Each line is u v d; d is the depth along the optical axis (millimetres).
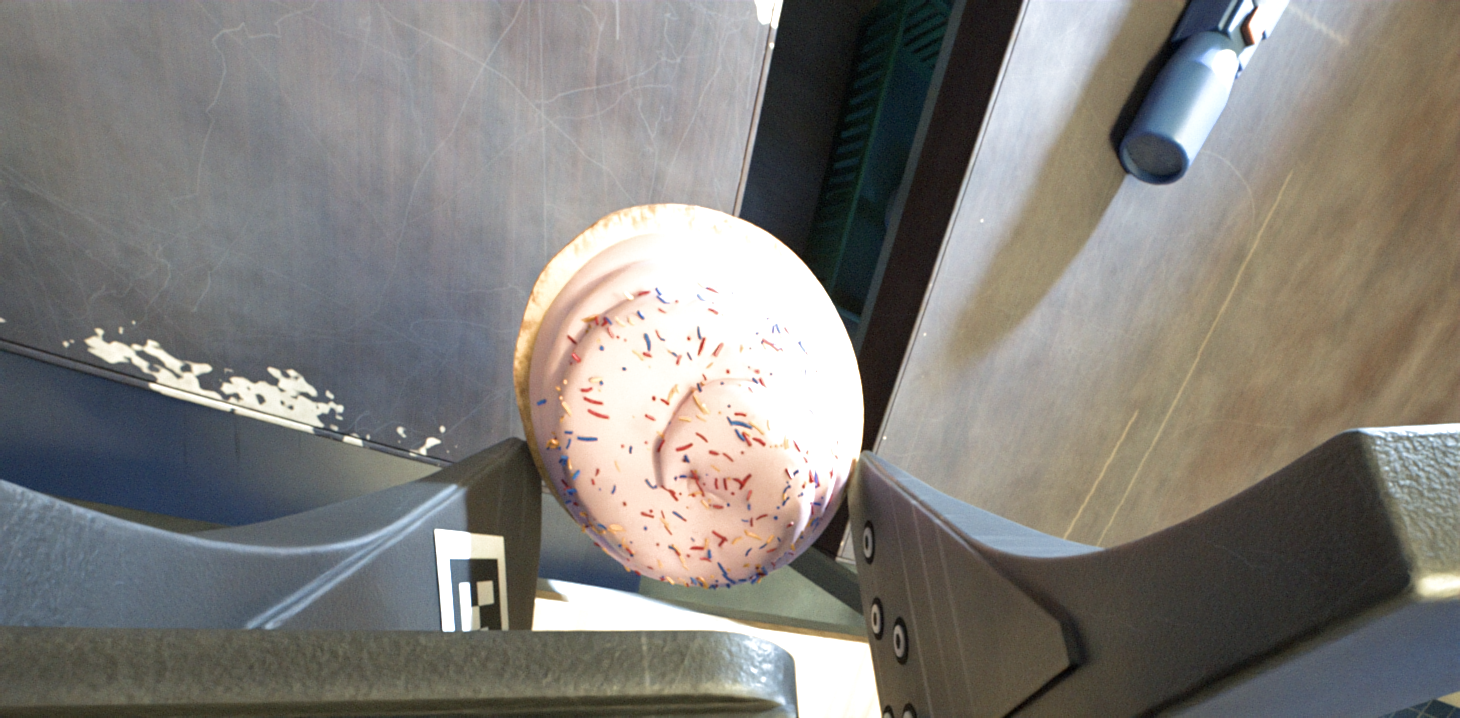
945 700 103
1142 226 403
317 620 67
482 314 272
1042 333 402
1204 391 492
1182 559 54
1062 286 394
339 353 259
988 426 413
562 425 115
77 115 217
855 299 1009
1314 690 54
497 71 248
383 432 274
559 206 270
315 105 234
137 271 232
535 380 124
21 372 656
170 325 239
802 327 119
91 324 233
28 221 221
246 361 250
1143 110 356
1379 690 55
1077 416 445
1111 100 361
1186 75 346
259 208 237
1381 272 522
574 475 117
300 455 754
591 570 1053
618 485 117
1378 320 546
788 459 115
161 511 729
